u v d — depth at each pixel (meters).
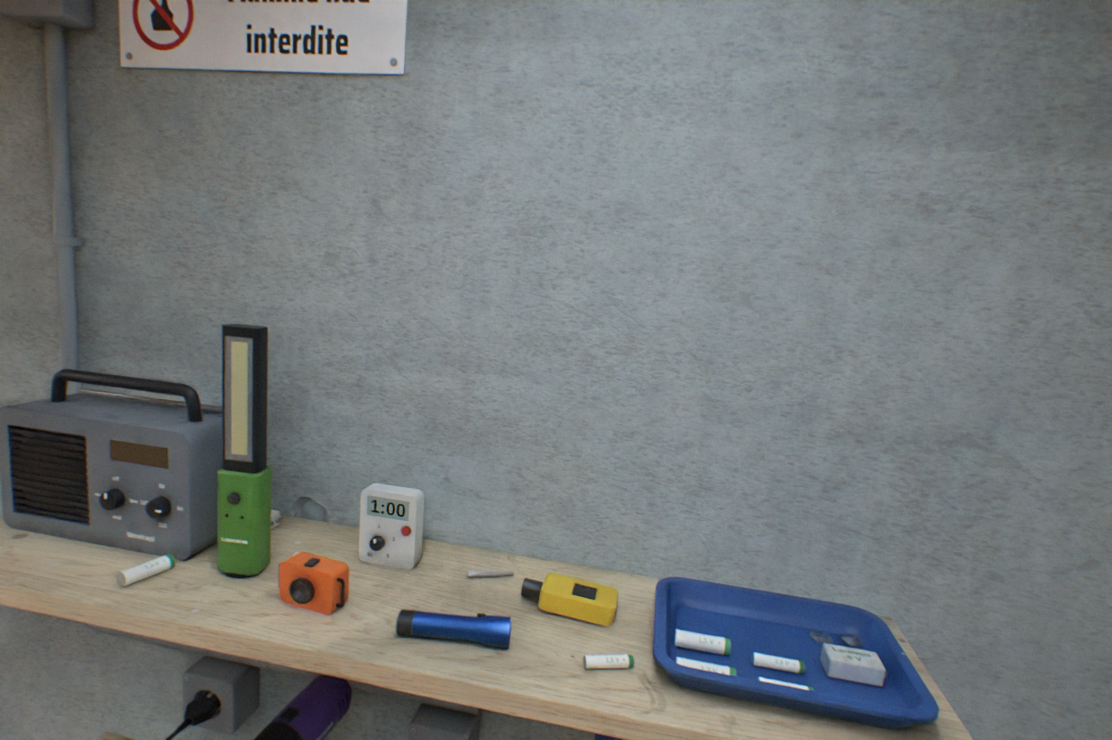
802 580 0.676
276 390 0.768
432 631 0.546
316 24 0.687
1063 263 0.584
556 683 0.508
